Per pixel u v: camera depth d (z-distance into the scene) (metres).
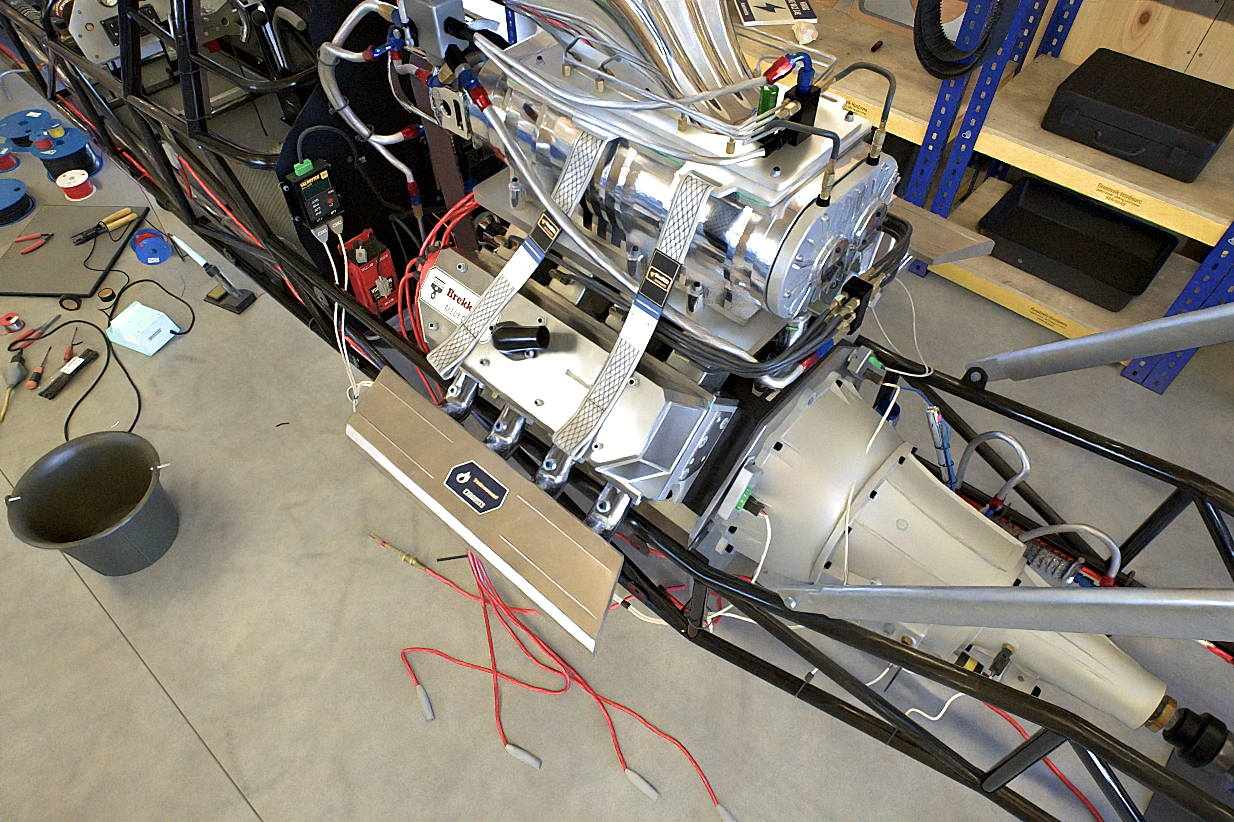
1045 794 1.615
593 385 1.157
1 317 2.459
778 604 1.194
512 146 1.164
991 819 1.586
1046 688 1.752
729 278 1.065
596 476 1.694
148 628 1.849
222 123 2.601
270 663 1.795
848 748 1.673
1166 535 1.994
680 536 1.585
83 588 1.914
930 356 2.386
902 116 2.332
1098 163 2.069
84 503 1.974
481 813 1.597
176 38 1.597
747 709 1.725
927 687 1.754
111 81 1.933
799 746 1.676
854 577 1.322
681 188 1.011
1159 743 1.677
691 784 1.630
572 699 1.741
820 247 1.028
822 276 1.050
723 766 1.652
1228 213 1.934
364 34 1.509
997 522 1.510
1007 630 1.252
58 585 1.919
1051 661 1.230
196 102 1.677
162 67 2.835
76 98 2.704
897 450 1.345
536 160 1.207
